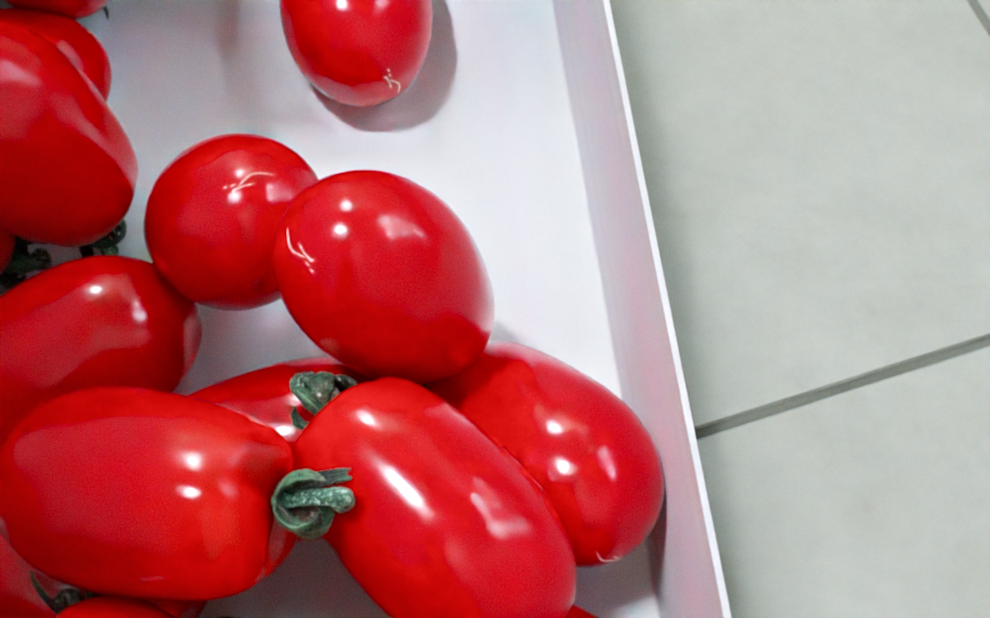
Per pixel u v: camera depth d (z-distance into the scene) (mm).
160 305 338
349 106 420
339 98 400
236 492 268
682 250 401
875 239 404
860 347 388
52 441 278
